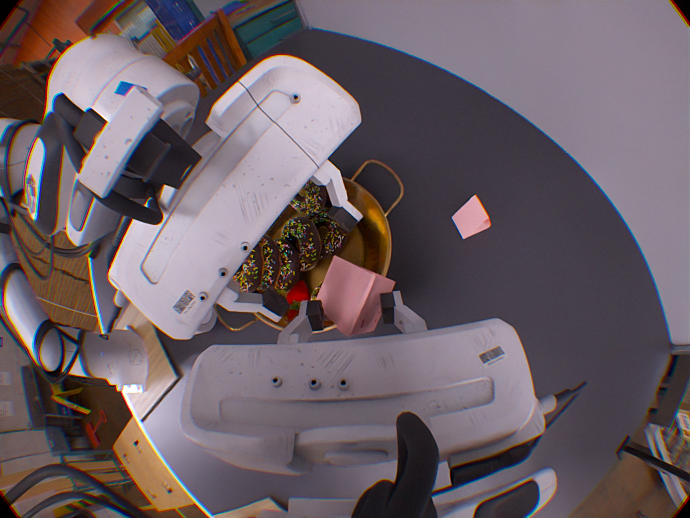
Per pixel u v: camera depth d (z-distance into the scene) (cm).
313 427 10.8
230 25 79.5
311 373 13.1
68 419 121.2
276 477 37.5
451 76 54.3
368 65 60.6
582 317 34.1
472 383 11.4
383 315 18.4
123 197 7.6
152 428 44.6
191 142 66.7
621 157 25.9
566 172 41.7
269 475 37.8
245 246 14.8
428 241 44.4
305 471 11.0
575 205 39.6
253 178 14.2
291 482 36.7
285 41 75.2
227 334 47.2
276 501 35.4
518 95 43.2
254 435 9.5
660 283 24.0
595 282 34.8
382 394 11.7
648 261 28.7
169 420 44.5
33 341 12.7
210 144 12.3
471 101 50.9
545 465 26.8
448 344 13.4
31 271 56.3
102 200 6.6
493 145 46.8
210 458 40.4
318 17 66.7
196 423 10.0
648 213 23.7
